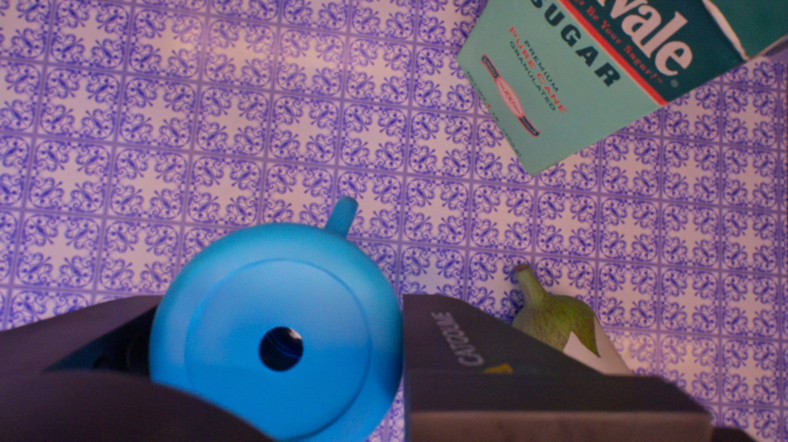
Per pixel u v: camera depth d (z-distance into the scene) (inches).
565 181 13.46
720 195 13.98
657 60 7.79
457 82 13.35
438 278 12.77
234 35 12.72
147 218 12.03
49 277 11.63
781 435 13.51
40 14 12.18
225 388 4.64
